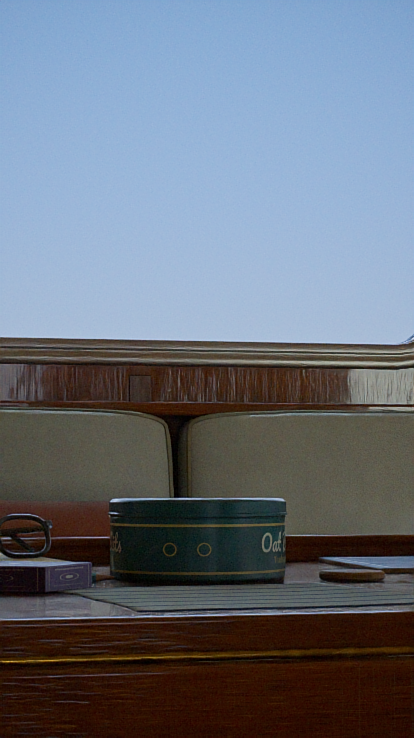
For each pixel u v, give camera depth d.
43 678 0.921
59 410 2.326
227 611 1.004
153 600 1.088
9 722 0.915
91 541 1.598
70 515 2.190
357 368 2.539
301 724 0.954
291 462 2.369
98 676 0.928
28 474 2.271
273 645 0.981
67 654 0.952
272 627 0.982
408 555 1.675
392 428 2.414
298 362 2.514
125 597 1.116
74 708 0.924
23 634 0.947
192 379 2.478
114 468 2.311
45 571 1.168
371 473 2.387
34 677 0.920
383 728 0.966
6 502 2.191
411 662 0.974
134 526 1.306
